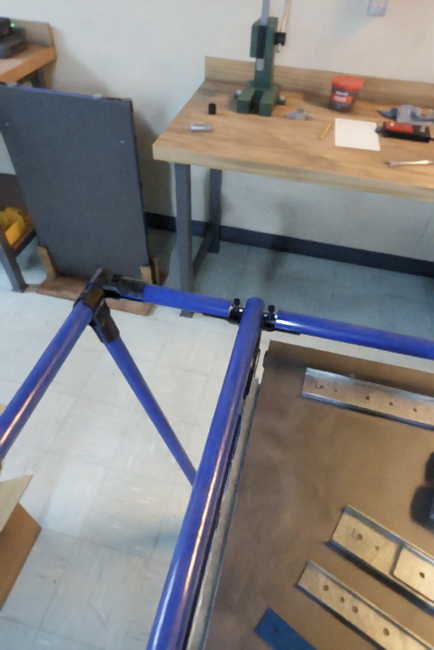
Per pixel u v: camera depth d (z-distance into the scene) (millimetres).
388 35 1483
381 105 1585
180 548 379
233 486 502
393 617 414
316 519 474
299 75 1604
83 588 1184
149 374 1684
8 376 1651
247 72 1639
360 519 474
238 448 535
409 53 1506
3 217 1908
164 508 1339
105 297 608
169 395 1621
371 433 549
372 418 564
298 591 426
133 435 1503
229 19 1560
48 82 1894
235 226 2214
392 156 1304
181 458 889
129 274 1898
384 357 1790
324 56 1573
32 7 1688
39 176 1618
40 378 496
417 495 497
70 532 1280
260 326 590
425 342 554
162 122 1902
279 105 1545
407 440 544
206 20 1579
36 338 1785
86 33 1710
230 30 1584
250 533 461
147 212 2277
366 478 508
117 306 1906
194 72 1720
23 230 1907
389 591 429
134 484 1386
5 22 1610
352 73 1591
